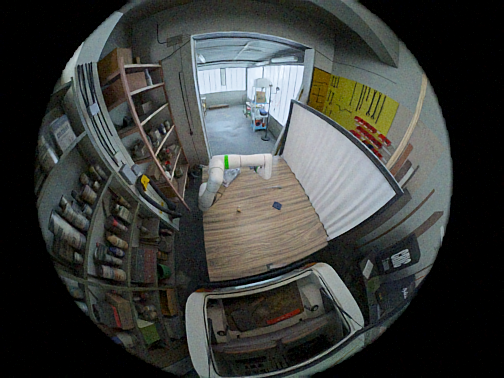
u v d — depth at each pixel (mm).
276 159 1873
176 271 1389
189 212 2181
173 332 390
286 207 1303
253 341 344
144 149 1208
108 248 461
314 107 2105
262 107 4325
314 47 1054
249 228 1149
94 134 397
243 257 950
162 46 769
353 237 1406
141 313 366
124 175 790
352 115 1423
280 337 319
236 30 864
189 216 2123
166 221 1568
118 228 636
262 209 1295
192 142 2294
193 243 1774
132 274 557
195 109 1805
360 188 637
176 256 1574
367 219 521
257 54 2241
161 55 891
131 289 385
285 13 540
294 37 954
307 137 1221
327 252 1562
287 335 322
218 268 871
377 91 691
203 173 1666
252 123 4933
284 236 1077
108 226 577
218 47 1552
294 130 1437
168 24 469
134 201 973
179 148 2121
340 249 1540
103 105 417
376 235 1070
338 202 884
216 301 895
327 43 907
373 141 1101
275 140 3961
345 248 1526
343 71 1143
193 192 2510
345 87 1299
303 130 1253
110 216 649
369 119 1085
